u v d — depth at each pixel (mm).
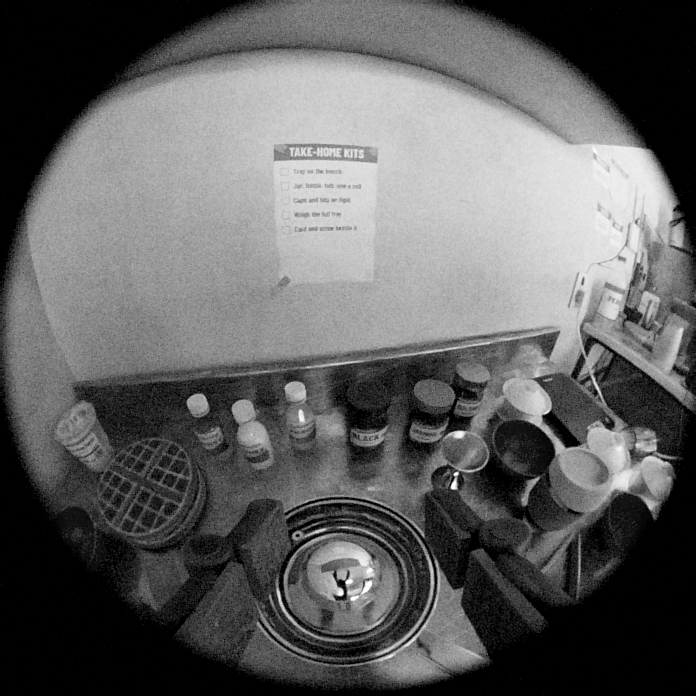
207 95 195
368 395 337
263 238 321
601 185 393
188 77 168
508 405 377
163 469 256
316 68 211
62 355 281
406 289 416
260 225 312
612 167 368
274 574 56
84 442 208
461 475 291
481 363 501
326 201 316
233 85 198
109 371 336
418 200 345
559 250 462
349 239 351
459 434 299
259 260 335
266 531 62
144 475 242
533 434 325
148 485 231
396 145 295
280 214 309
